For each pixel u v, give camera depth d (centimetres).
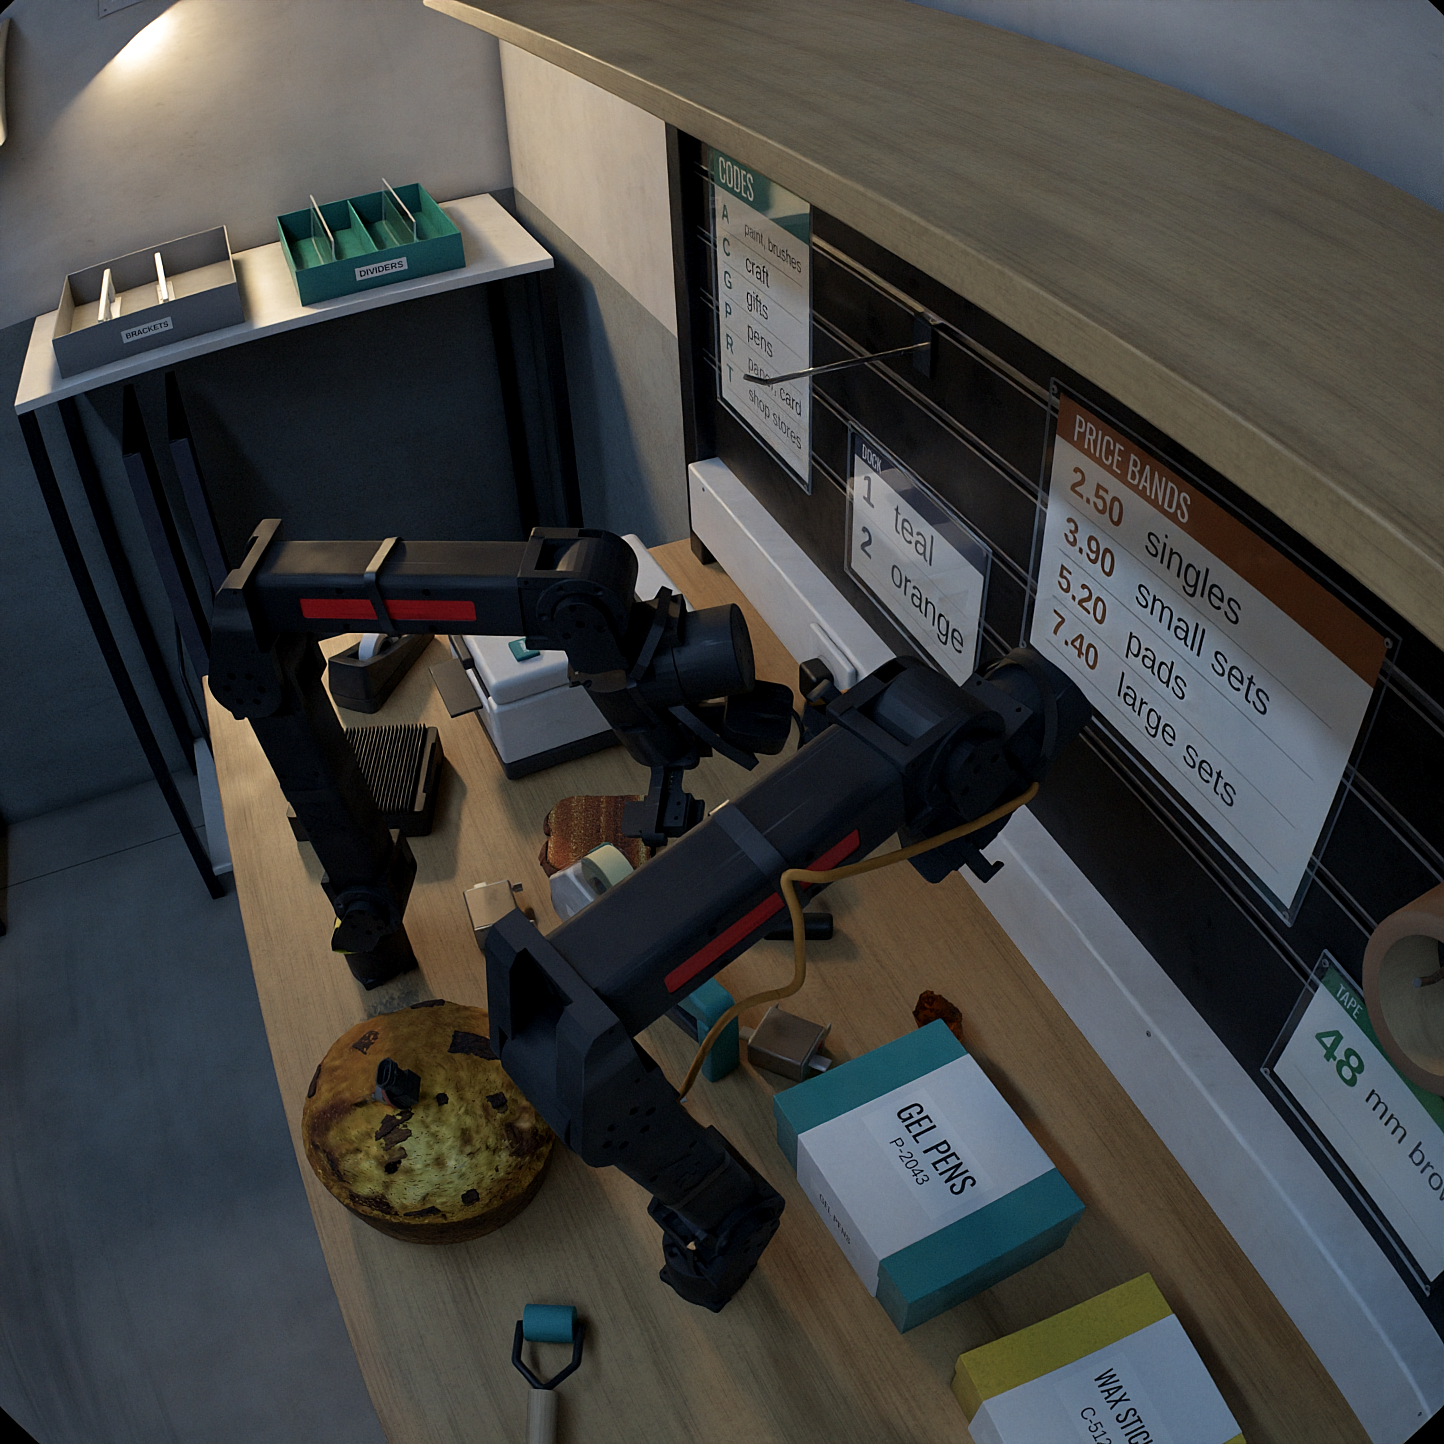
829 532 121.3
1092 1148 94.5
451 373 234.4
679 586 154.3
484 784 129.1
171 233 193.4
